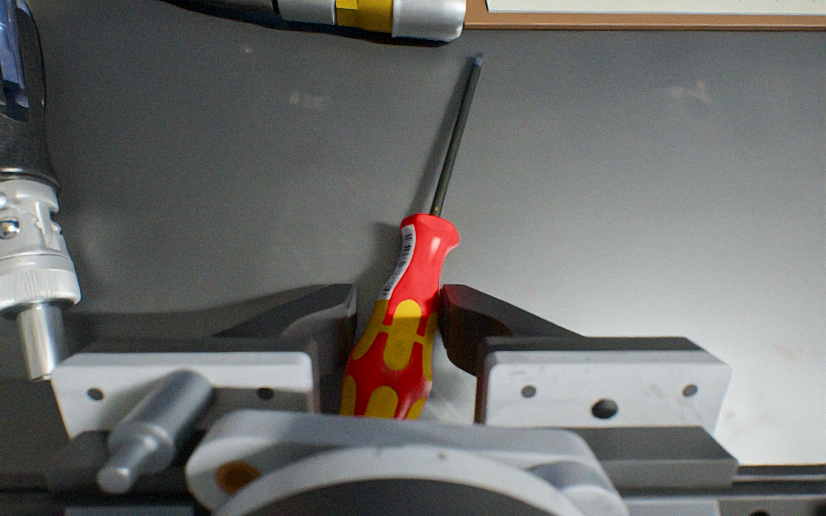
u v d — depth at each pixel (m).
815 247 0.176
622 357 0.066
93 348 0.068
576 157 0.177
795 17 0.211
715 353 0.157
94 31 0.171
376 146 0.169
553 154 0.176
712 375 0.065
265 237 0.153
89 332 0.137
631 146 0.182
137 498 0.059
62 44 0.168
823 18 0.213
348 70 0.179
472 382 0.145
